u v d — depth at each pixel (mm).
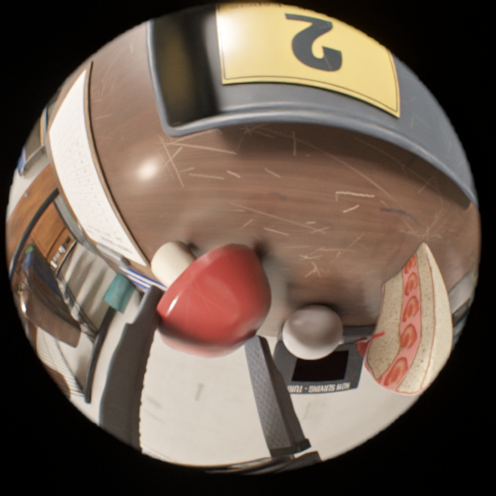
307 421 152
